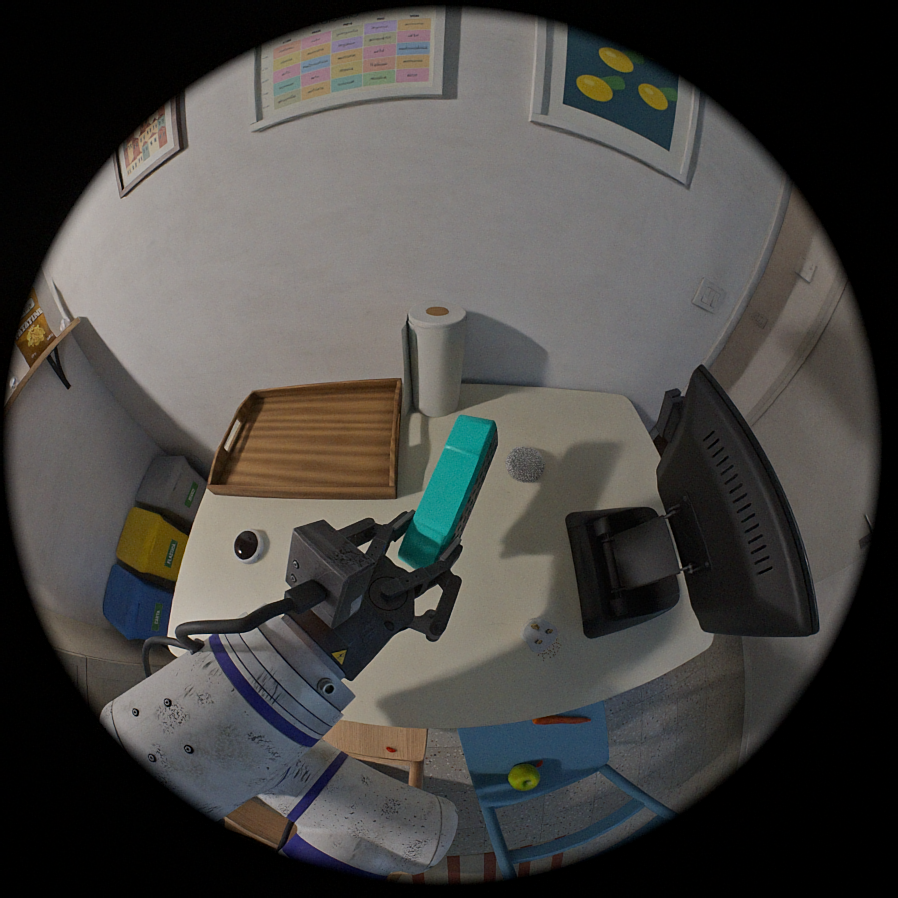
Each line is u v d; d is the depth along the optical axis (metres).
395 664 0.297
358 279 0.449
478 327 0.546
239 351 0.552
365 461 0.498
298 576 0.117
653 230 0.312
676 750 0.362
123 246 0.209
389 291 0.475
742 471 0.162
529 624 0.319
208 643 0.089
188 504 0.862
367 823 0.054
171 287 0.358
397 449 0.500
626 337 0.533
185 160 0.143
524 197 0.318
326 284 0.449
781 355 0.604
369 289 0.468
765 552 0.116
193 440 0.857
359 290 0.468
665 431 0.341
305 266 0.411
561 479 0.493
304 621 0.129
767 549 0.115
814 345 0.340
